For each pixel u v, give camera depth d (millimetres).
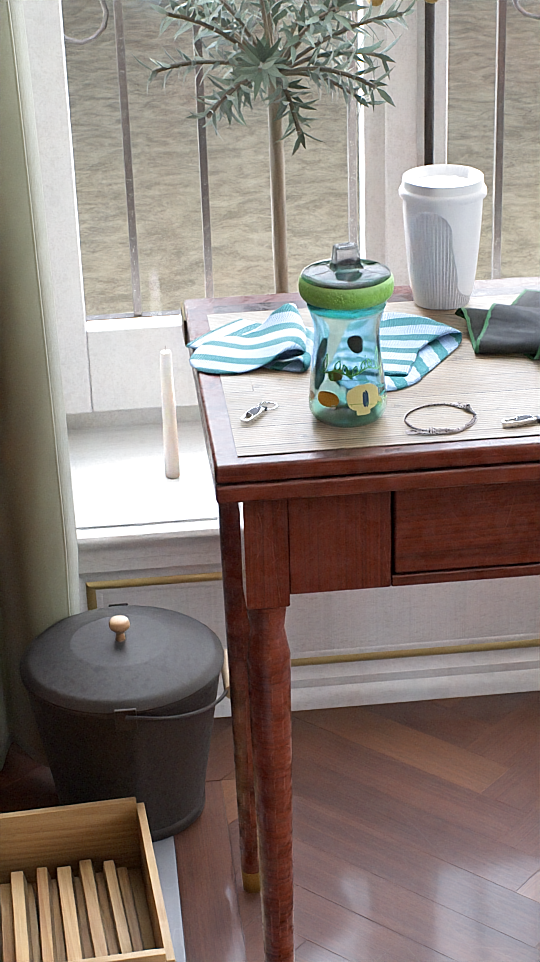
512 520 1738
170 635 2405
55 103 2599
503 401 1761
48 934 2201
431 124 2641
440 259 1946
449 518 1730
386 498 1714
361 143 2688
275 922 1907
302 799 2501
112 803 2317
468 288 1975
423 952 2218
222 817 2471
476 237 1952
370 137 2667
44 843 2324
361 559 1739
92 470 2724
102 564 2575
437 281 1960
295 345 1842
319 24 2367
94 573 2584
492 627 2694
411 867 2363
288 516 1712
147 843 2259
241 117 2453
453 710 2683
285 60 2274
